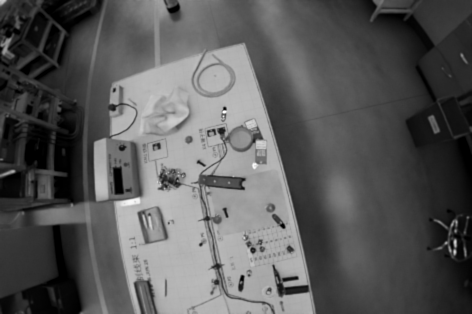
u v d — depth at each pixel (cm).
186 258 67.8
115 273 146.5
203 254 67.6
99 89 200.1
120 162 70.3
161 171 75.8
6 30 151.5
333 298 123.6
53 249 145.8
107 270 147.8
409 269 119.2
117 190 65.3
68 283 138.8
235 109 80.7
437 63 131.8
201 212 71.8
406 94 158.2
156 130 79.7
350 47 177.9
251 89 82.3
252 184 72.1
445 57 120.8
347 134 156.0
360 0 195.8
